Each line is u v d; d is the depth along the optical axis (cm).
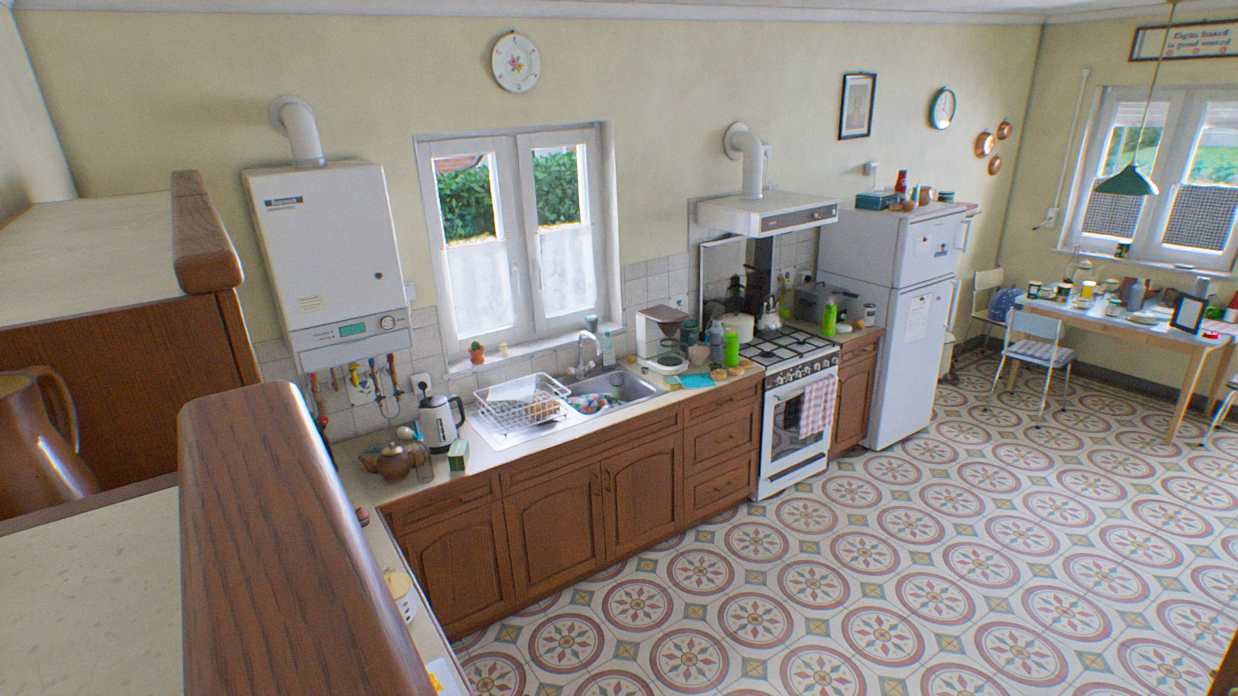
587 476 300.1
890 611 303.3
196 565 23.1
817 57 375.5
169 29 214.4
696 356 345.9
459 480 259.1
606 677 276.1
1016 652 279.1
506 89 282.0
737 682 271.1
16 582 29.2
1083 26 469.5
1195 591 306.8
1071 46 478.6
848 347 381.9
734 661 280.9
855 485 397.6
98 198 153.5
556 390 314.0
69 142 209.6
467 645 295.2
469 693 166.5
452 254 300.8
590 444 296.4
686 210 357.7
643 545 347.7
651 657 284.7
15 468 54.2
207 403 35.3
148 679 23.9
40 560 30.5
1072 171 498.0
